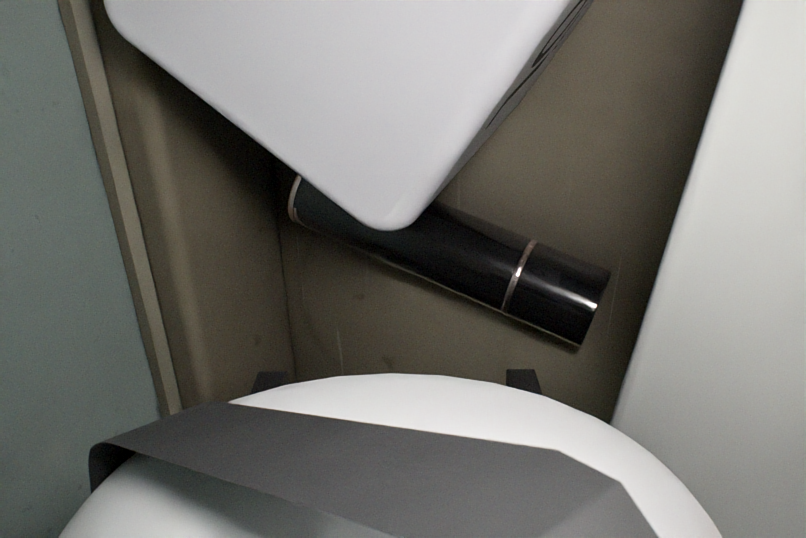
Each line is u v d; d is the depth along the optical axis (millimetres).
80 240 183
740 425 107
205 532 60
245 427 66
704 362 104
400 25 111
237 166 206
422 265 194
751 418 105
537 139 186
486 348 226
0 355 169
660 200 181
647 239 187
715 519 117
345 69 119
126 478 76
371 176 127
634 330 202
